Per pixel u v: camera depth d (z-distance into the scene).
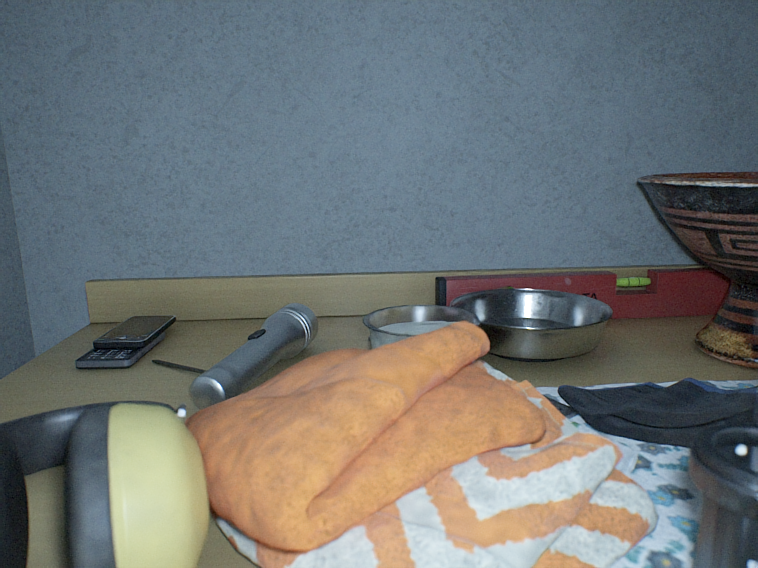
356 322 0.658
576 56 0.650
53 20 0.616
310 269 0.686
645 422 0.360
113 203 0.659
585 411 0.386
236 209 0.667
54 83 0.629
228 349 0.571
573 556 0.235
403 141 0.661
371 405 0.243
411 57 0.642
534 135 0.666
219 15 0.623
